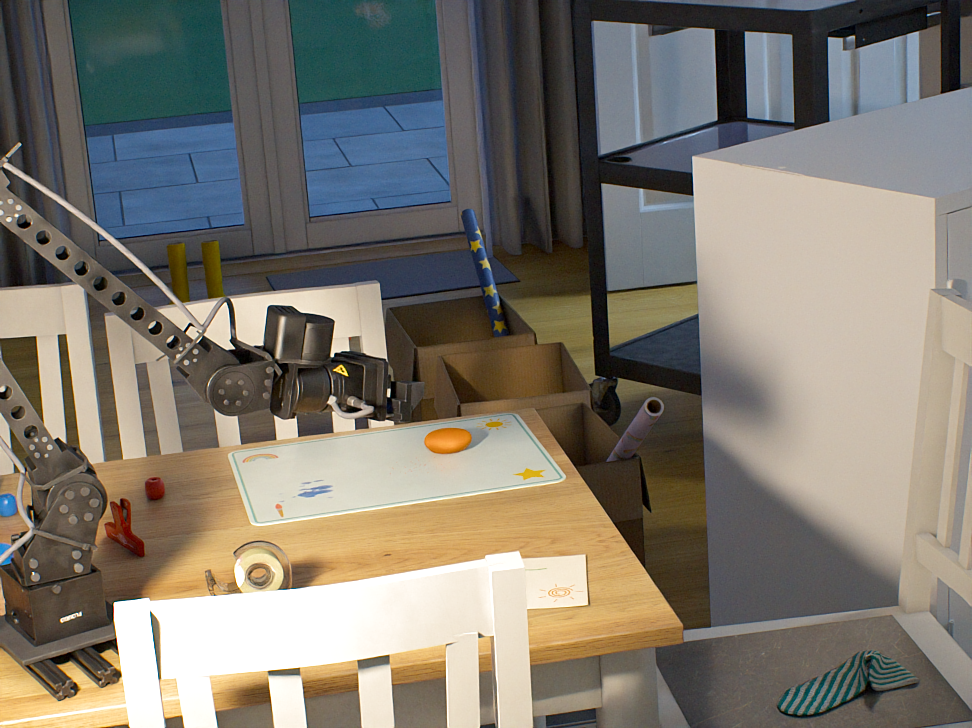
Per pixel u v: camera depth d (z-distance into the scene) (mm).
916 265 3197
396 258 7030
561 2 6708
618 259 6414
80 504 2373
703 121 6339
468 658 2170
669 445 5143
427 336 5514
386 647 2141
